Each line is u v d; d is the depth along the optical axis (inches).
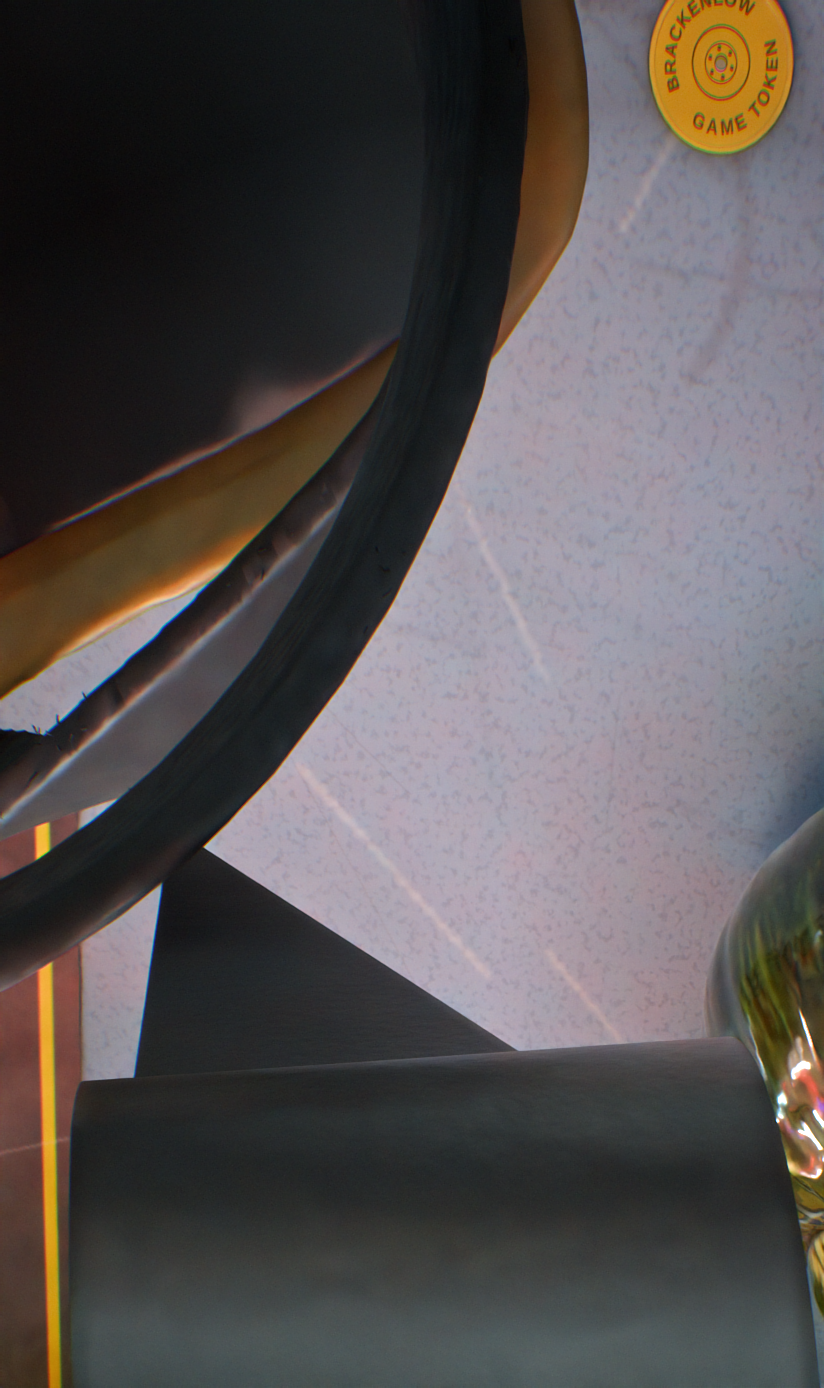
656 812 16.86
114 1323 2.17
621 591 16.14
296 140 6.36
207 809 3.91
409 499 3.95
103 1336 2.17
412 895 17.42
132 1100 2.34
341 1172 2.26
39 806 5.68
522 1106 2.33
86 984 18.14
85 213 6.32
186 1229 2.21
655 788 16.77
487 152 4.01
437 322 4.13
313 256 6.43
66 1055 18.42
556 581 16.17
